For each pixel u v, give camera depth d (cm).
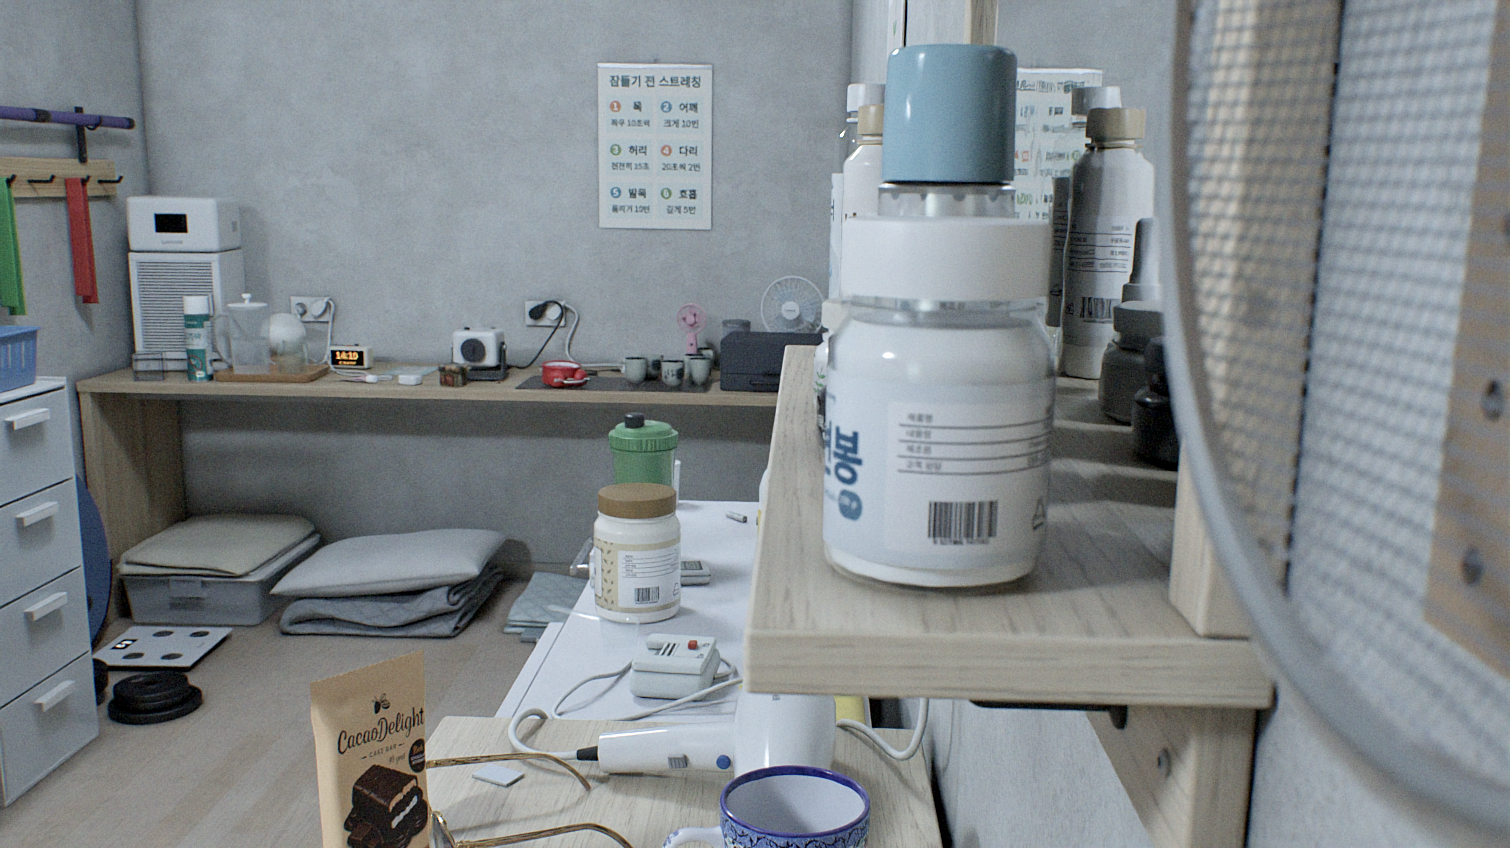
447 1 379.8
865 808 74.7
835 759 106.2
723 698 131.1
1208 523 15.3
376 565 363.6
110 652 338.9
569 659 141.1
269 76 385.7
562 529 409.8
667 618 154.2
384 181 390.6
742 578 170.8
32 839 248.4
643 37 379.9
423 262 394.9
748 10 377.4
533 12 379.6
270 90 386.5
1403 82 25.5
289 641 355.9
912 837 93.7
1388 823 25.5
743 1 376.9
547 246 392.7
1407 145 25.3
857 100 77.7
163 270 365.5
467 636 361.9
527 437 404.4
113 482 367.9
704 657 131.4
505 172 388.8
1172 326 17.5
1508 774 21.2
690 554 181.5
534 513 409.1
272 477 409.8
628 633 149.5
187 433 408.0
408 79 384.5
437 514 410.3
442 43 382.2
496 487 407.9
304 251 395.5
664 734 100.9
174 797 266.0
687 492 406.1
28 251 332.6
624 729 111.4
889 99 41.3
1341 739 11.4
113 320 374.2
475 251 393.7
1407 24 25.4
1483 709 22.0
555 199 389.9
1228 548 14.7
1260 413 15.9
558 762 99.1
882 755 107.1
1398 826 25.0
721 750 98.8
